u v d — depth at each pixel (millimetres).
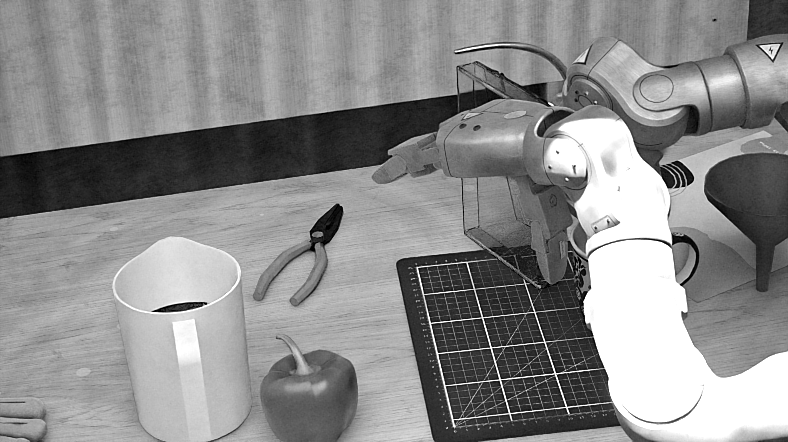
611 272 1130
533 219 1234
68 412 1466
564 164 1158
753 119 1307
